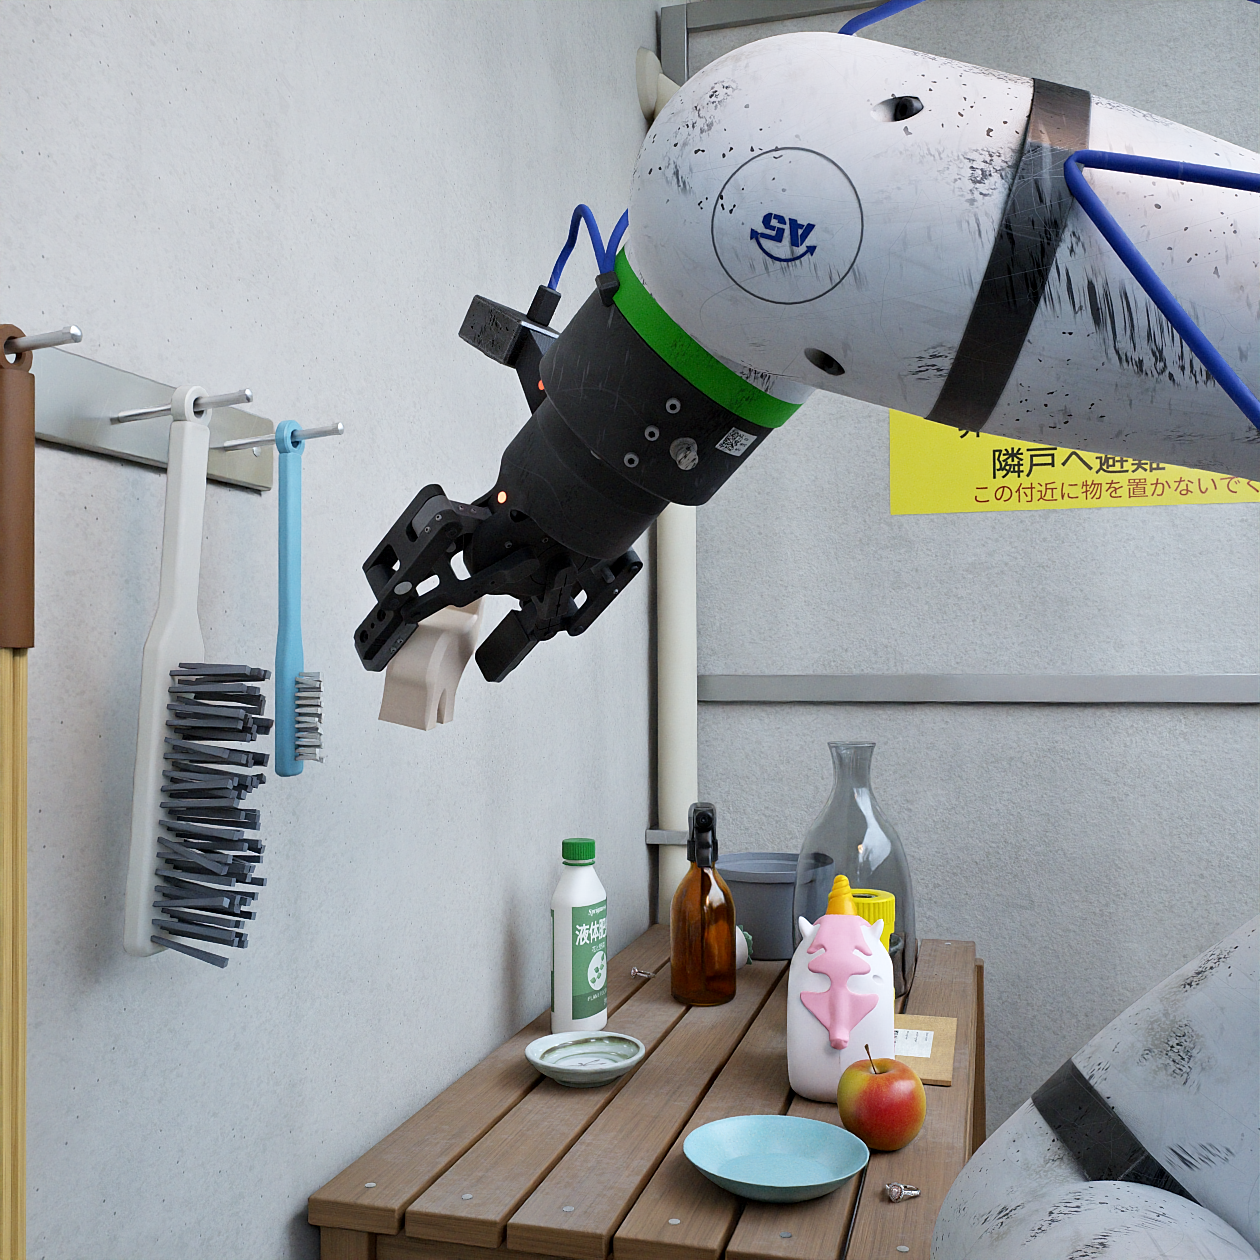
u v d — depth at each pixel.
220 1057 0.717
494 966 1.113
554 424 0.554
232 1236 0.727
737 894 1.394
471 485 1.076
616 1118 0.914
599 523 0.563
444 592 0.587
